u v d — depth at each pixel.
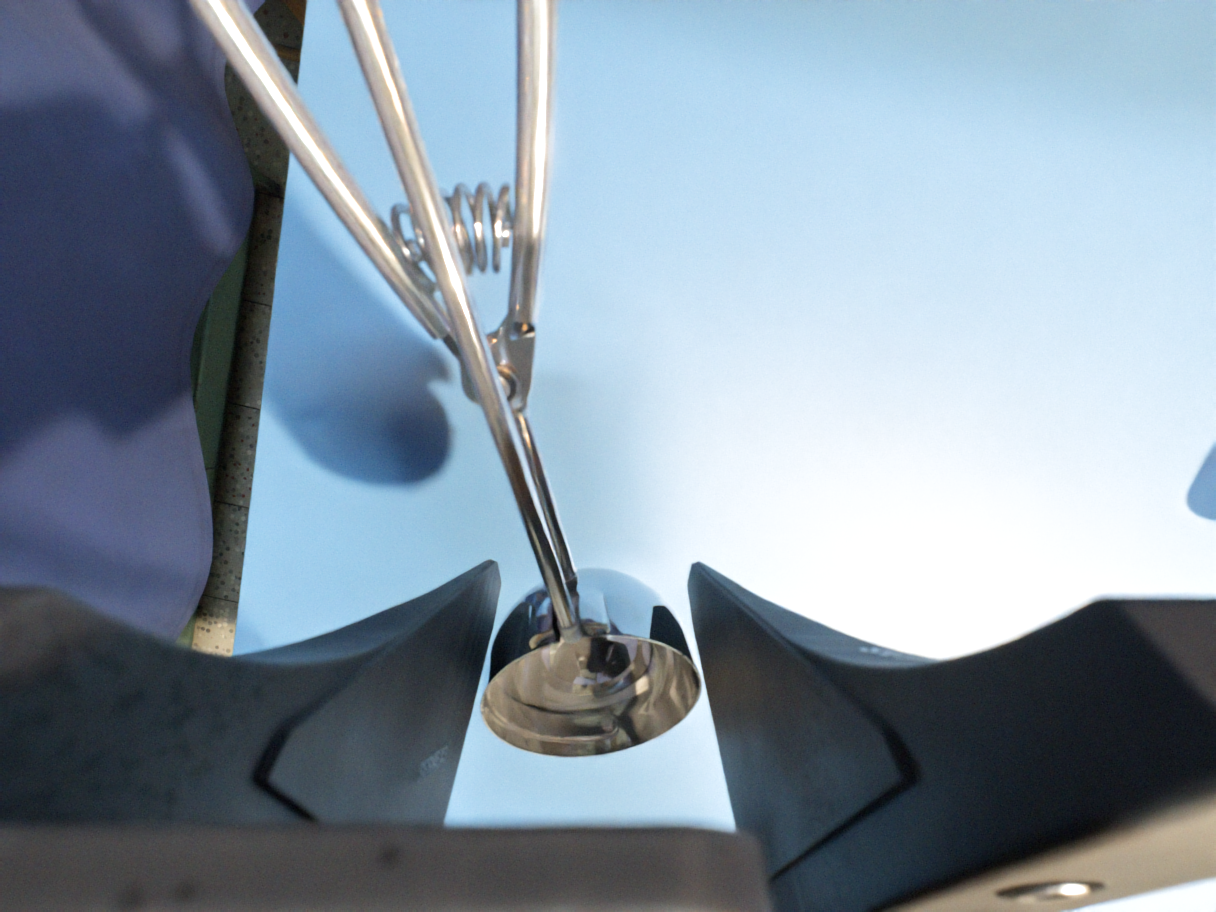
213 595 0.997
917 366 0.248
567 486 0.252
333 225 0.235
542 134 0.067
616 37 0.228
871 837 0.056
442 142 0.232
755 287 0.242
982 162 0.237
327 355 0.242
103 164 0.168
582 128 0.232
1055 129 0.236
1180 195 0.241
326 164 0.066
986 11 0.230
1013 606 0.264
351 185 0.069
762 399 0.249
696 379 0.247
